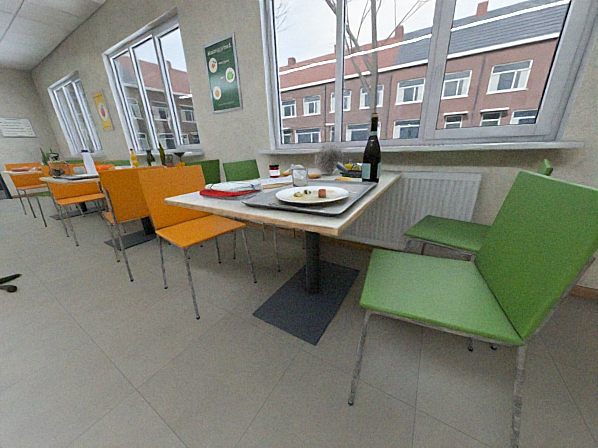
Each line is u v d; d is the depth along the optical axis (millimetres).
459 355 985
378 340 1076
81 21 3202
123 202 1558
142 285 1595
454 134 1431
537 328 509
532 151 1234
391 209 1641
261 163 2287
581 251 438
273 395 857
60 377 961
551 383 859
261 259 1893
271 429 755
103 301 1441
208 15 2076
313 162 1969
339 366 958
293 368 958
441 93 1430
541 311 496
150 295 1481
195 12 2143
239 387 891
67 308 1389
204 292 1489
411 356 989
